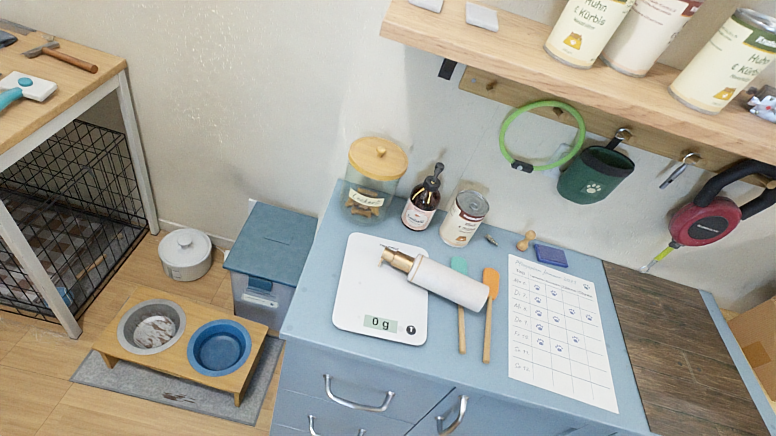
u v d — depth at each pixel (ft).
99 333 4.638
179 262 5.075
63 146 4.943
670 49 2.155
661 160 2.610
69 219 5.432
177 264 5.047
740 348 3.200
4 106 3.055
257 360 4.699
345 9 3.288
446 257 2.886
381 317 2.370
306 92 3.878
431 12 1.843
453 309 2.606
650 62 1.893
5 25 3.792
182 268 5.029
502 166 2.845
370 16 2.287
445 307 2.601
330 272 2.560
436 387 2.469
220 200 5.159
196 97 4.124
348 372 2.526
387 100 2.637
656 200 2.829
